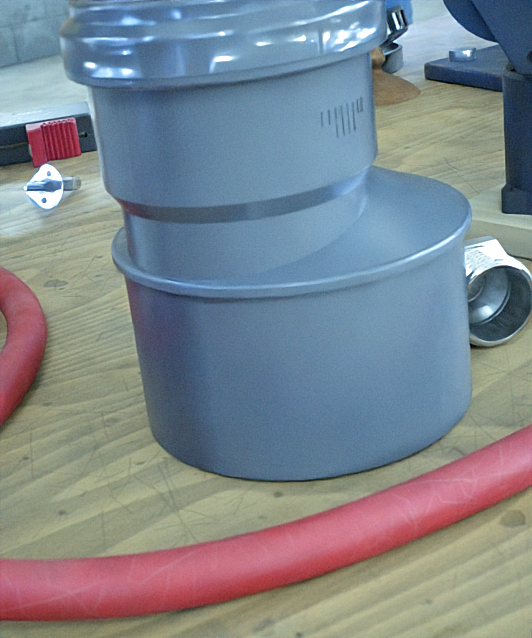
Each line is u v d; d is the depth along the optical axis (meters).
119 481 0.365
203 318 0.339
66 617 0.290
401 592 0.298
